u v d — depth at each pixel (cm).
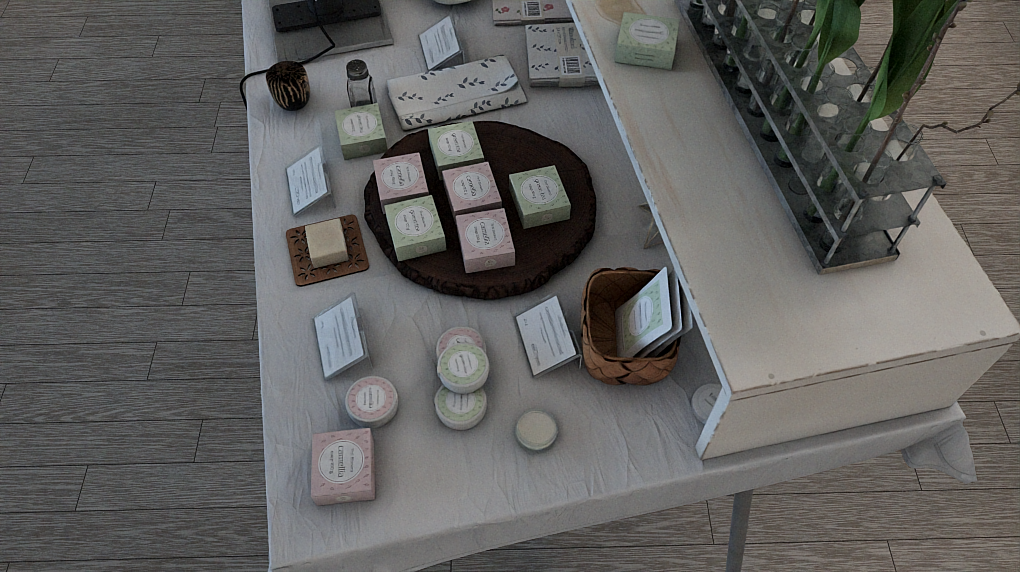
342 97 143.9
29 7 271.7
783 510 175.1
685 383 111.9
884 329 94.0
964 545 170.8
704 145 110.4
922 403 106.1
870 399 100.6
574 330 116.8
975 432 185.2
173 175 229.5
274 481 104.1
